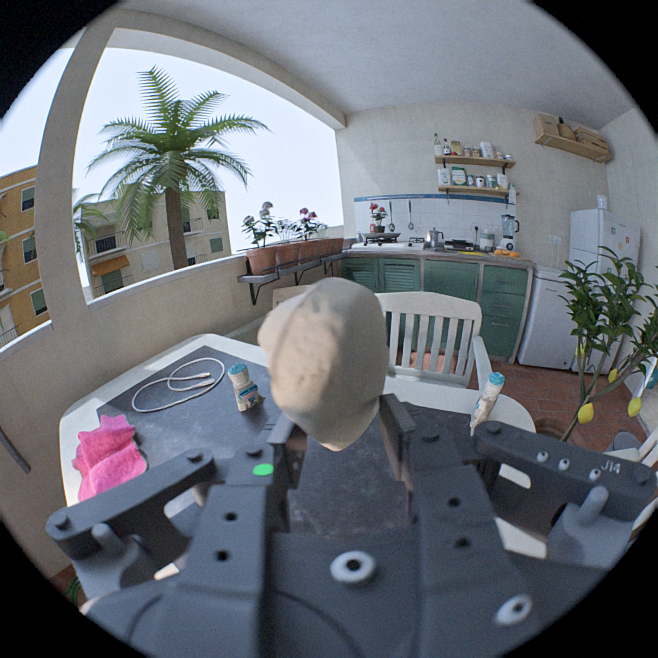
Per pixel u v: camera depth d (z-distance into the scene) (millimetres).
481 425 50
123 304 593
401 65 861
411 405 86
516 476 189
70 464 179
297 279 1532
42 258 271
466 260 1447
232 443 333
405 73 960
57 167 211
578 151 652
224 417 395
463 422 322
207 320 957
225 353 652
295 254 1203
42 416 258
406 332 930
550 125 674
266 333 60
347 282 54
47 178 193
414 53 681
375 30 505
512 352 1438
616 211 593
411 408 83
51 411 299
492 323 1439
